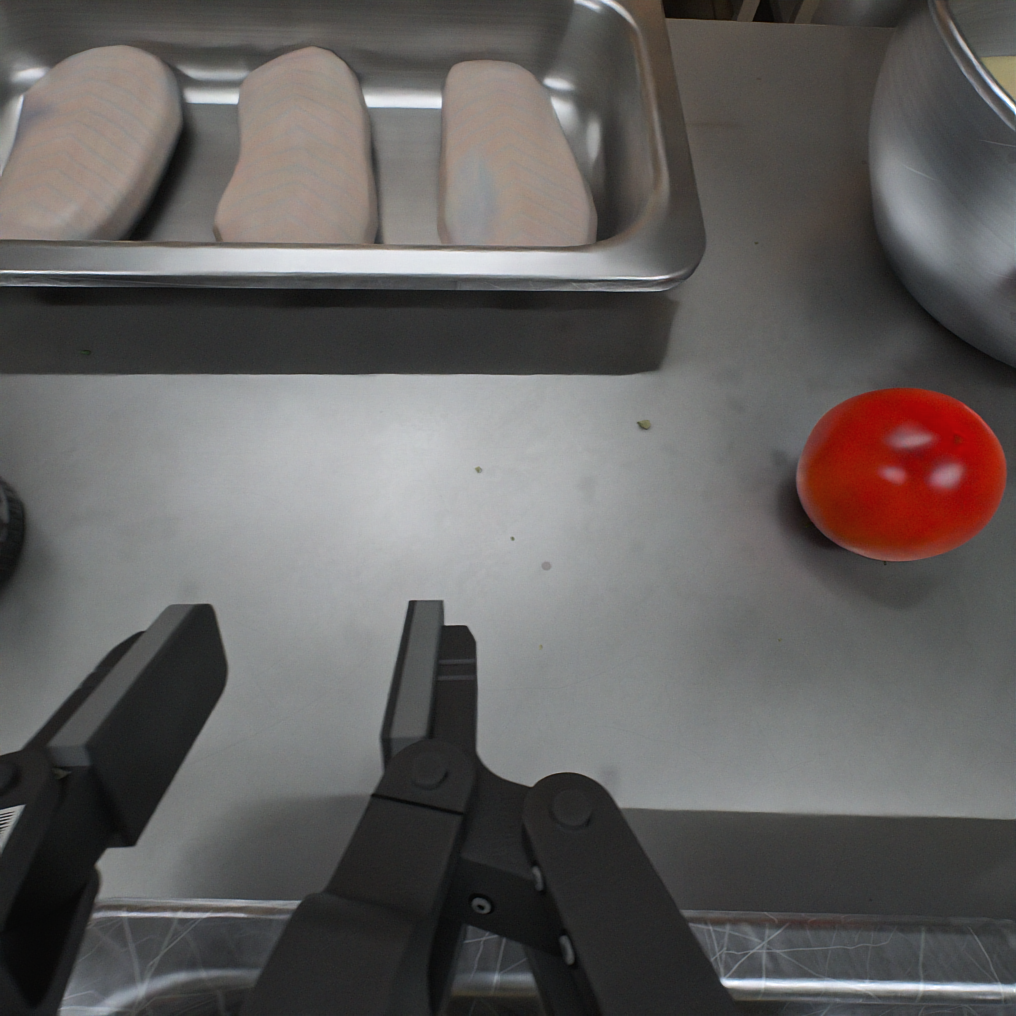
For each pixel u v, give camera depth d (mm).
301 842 166
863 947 129
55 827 76
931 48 181
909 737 182
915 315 243
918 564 203
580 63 267
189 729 107
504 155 241
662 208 206
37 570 191
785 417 223
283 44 265
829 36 310
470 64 265
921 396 173
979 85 161
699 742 180
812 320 240
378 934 55
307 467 208
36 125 237
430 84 277
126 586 191
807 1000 126
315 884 163
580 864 66
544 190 237
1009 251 177
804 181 270
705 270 248
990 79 159
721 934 129
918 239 205
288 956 53
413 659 98
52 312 228
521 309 237
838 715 184
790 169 272
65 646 183
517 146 244
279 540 198
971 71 163
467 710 93
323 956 53
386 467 209
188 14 256
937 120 181
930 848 171
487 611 192
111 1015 120
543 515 205
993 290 190
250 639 186
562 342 232
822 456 182
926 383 231
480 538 201
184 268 190
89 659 182
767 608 196
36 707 176
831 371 231
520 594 194
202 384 219
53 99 245
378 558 197
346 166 238
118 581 191
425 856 66
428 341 230
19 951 74
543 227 230
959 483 161
